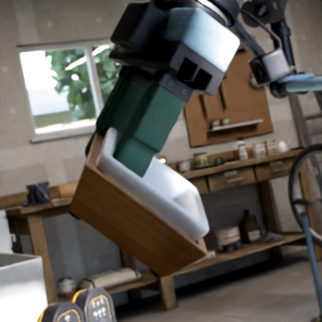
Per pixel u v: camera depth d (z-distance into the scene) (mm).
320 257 5311
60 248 4940
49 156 4966
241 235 5524
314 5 6348
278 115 6020
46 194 4098
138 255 444
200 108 5606
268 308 4165
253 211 5792
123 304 5136
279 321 3826
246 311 4197
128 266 5115
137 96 553
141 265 5239
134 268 5137
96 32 5242
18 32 4942
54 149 4989
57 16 5100
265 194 5791
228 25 557
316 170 5852
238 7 532
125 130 512
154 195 430
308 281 4694
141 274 4957
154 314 4603
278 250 5800
